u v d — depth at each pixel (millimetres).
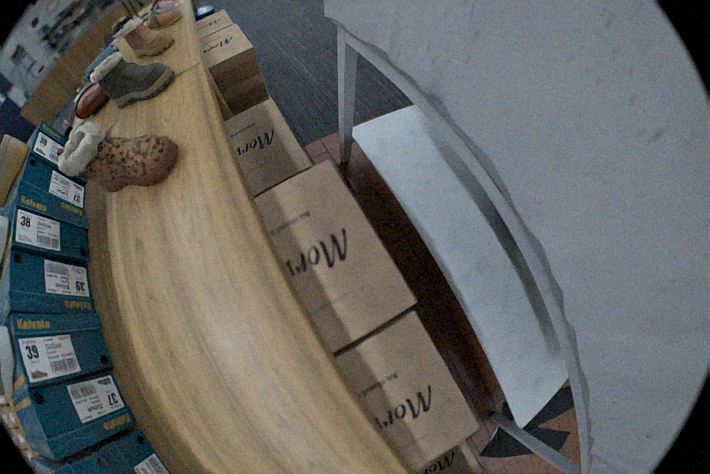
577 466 228
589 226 192
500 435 838
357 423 260
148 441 220
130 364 264
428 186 965
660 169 66
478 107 284
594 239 188
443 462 373
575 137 164
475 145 351
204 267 314
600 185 151
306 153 1269
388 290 376
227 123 610
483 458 802
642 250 112
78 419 113
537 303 830
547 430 798
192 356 279
